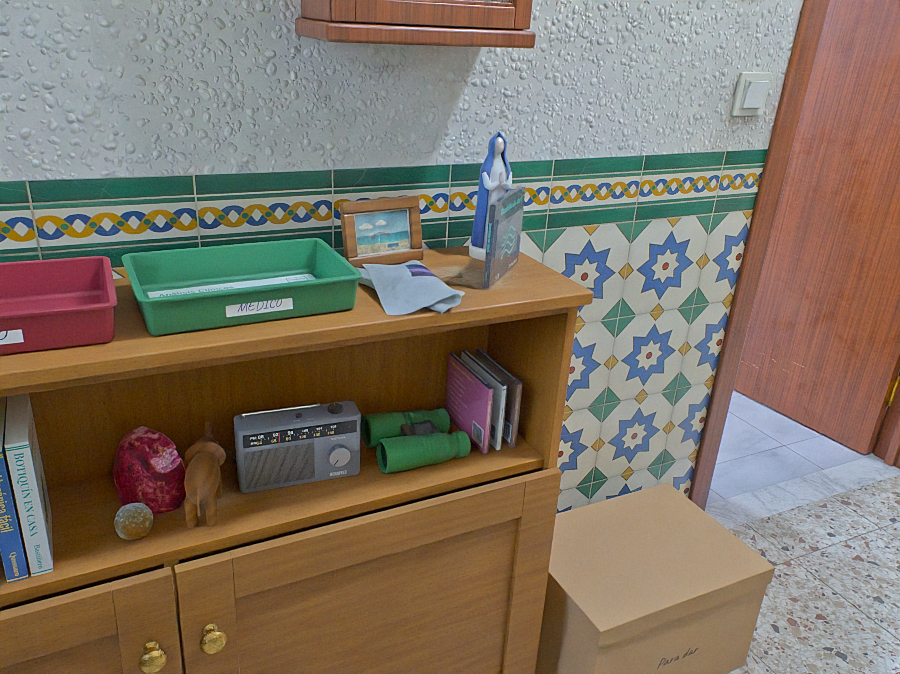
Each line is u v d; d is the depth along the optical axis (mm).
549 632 1448
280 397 1194
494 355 1323
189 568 962
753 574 1436
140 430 1039
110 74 943
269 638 1076
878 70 2114
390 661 1208
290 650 1103
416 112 1141
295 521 1043
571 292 1072
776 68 1429
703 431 1762
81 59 924
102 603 924
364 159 1133
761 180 1521
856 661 1597
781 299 2484
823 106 2258
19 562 905
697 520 1579
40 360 794
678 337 1604
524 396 1248
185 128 1005
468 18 974
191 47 971
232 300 881
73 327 813
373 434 1187
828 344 2374
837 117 2229
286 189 1098
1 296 920
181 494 1050
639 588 1382
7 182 940
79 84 933
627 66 1279
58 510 1037
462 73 1150
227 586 997
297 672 1126
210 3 962
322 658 1138
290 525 1042
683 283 1546
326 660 1143
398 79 1109
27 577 918
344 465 1126
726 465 2257
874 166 2165
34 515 893
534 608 1309
